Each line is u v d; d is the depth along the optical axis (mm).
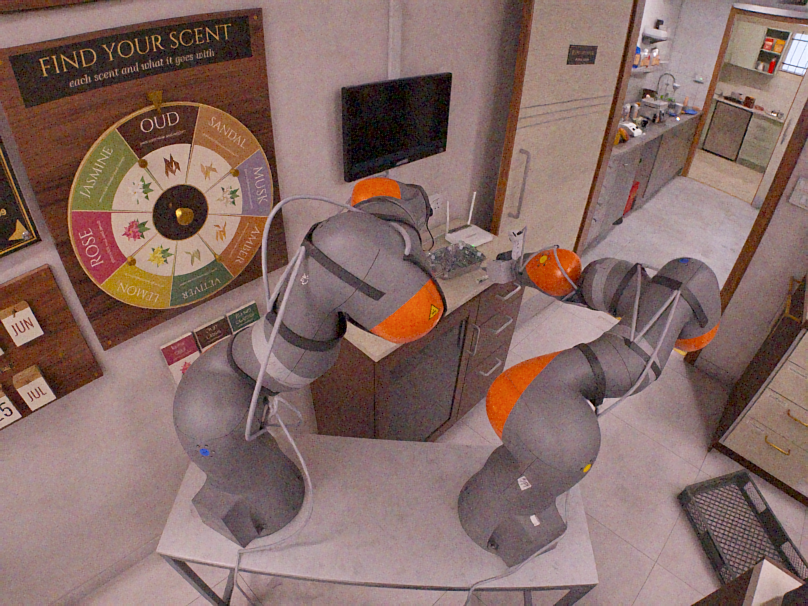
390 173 1509
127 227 926
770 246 1864
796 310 1623
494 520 901
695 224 4013
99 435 1149
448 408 2015
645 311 799
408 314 596
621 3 1716
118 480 1268
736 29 5240
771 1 3521
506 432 767
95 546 1299
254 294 1354
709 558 1517
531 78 1573
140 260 987
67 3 637
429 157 1643
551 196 2143
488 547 936
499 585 875
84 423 1095
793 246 1774
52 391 944
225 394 735
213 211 1073
